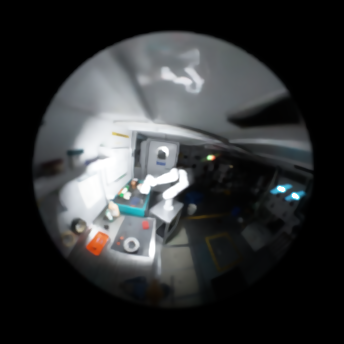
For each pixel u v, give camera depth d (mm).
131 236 494
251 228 993
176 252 926
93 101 206
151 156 2378
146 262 314
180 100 286
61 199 165
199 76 126
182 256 855
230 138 678
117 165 863
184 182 758
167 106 362
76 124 221
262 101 99
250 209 1415
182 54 61
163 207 1034
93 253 208
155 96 267
